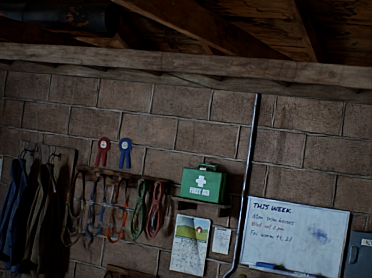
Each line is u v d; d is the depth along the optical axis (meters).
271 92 2.649
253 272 3.896
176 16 2.316
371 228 3.617
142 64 2.468
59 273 4.458
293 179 3.834
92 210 4.323
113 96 4.395
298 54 3.987
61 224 4.477
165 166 4.194
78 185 4.465
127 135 4.329
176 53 2.409
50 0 4.282
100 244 4.352
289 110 3.873
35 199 4.399
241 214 3.932
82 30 3.547
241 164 3.977
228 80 2.738
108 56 2.536
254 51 3.010
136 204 4.169
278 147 3.886
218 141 4.053
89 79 4.487
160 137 4.225
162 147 4.213
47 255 4.371
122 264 4.277
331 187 3.734
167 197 4.164
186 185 4.002
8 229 4.459
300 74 2.202
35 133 4.653
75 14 3.484
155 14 2.186
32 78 4.694
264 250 3.862
